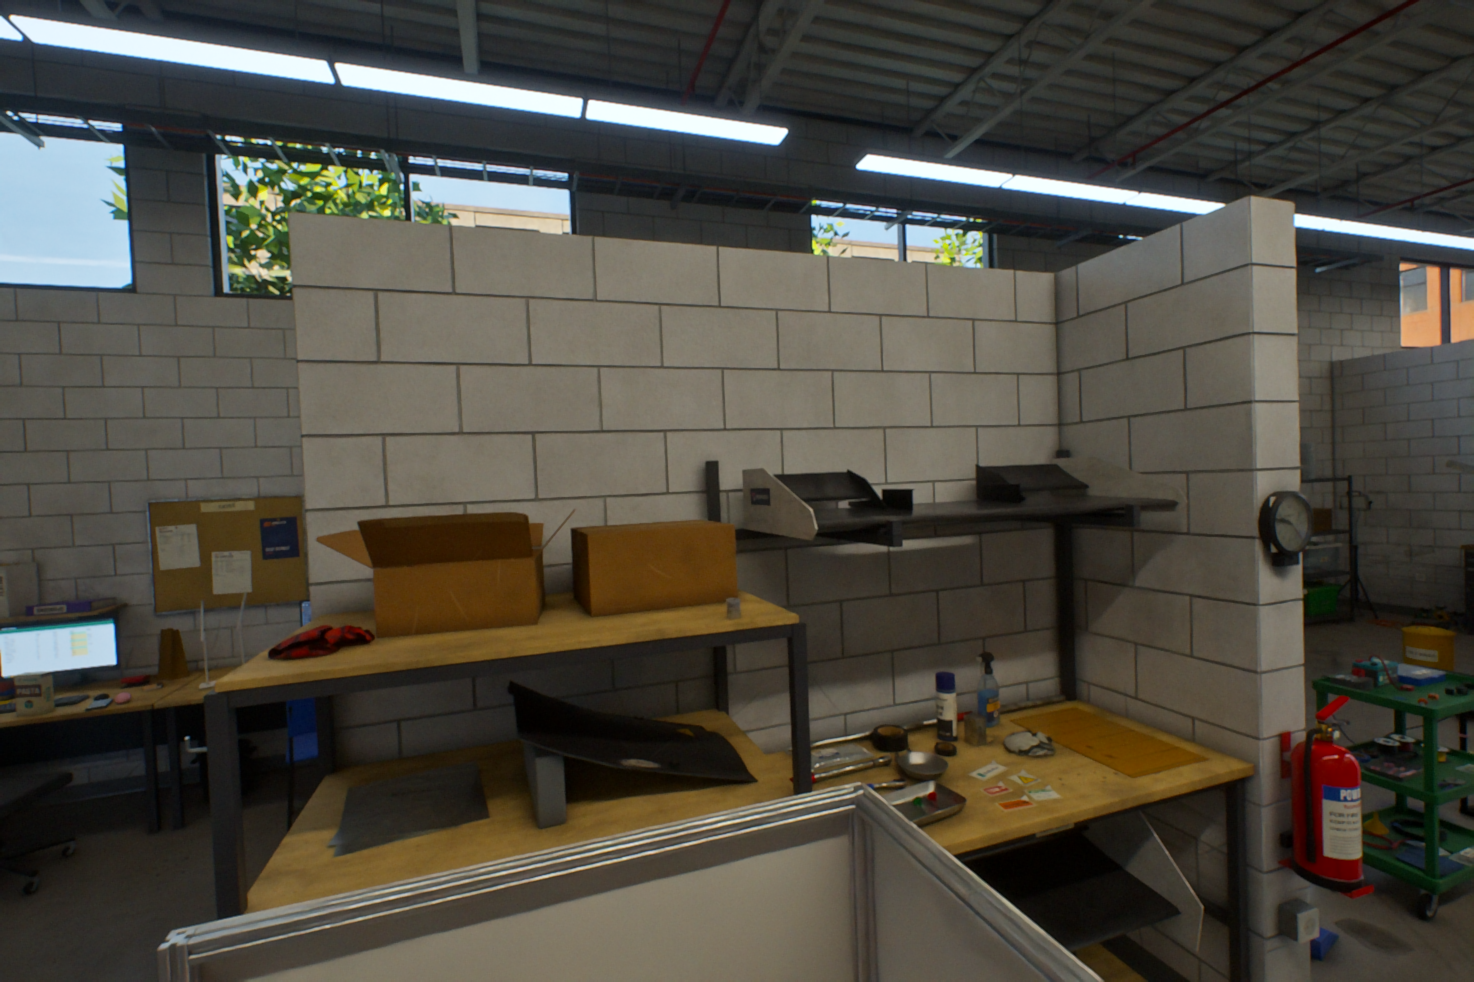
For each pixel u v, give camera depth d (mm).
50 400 3955
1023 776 1887
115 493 4061
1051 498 2191
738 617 1443
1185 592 2081
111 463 4053
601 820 1397
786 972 1065
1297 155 6669
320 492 1724
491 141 4748
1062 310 2488
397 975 877
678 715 2013
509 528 1394
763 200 4982
